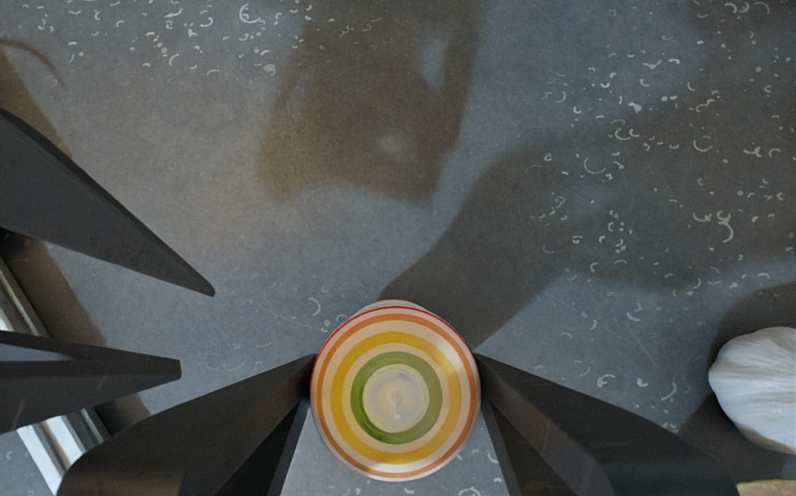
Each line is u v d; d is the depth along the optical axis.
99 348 0.108
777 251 0.210
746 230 0.212
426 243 0.214
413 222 0.216
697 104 0.224
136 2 0.241
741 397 0.173
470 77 0.229
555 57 0.231
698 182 0.217
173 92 0.231
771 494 0.151
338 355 0.118
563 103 0.226
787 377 0.163
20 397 0.084
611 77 0.228
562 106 0.226
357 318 0.122
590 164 0.220
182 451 0.072
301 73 0.232
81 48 0.237
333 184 0.220
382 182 0.220
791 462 0.194
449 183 0.219
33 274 0.215
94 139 0.227
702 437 0.196
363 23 0.236
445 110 0.226
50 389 0.087
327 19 0.237
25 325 0.202
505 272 0.211
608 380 0.201
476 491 0.194
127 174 0.223
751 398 0.170
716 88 0.226
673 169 0.219
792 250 0.210
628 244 0.212
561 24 0.234
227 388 0.103
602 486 0.067
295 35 0.236
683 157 0.220
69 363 0.095
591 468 0.070
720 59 0.229
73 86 0.233
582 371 0.202
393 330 0.118
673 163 0.219
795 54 0.228
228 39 0.236
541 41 0.232
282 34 0.236
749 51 0.229
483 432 0.198
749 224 0.213
